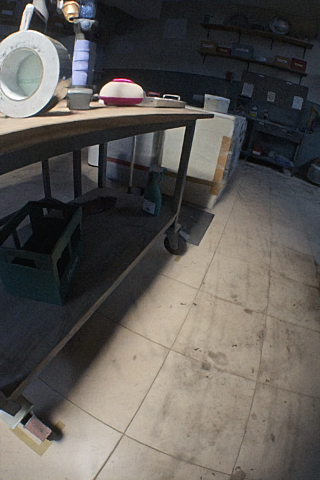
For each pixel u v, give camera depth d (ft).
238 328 3.274
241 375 2.579
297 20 9.130
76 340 2.754
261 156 12.759
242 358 2.813
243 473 1.442
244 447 1.723
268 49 11.004
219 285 4.072
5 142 0.646
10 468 1.140
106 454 1.580
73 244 2.793
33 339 1.734
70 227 2.187
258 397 2.290
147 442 1.766
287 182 11.050
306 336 3.152
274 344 3.027
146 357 2.720
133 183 7.289
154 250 4.713
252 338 3.119
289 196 9.095
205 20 10.866
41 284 1.955
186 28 12.311
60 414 1.861
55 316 2.003
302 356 2.818
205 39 12.277
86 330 2.922
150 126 2.106
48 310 2.043
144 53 14.361
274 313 3.581
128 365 2.583
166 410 2.125
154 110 1.817
